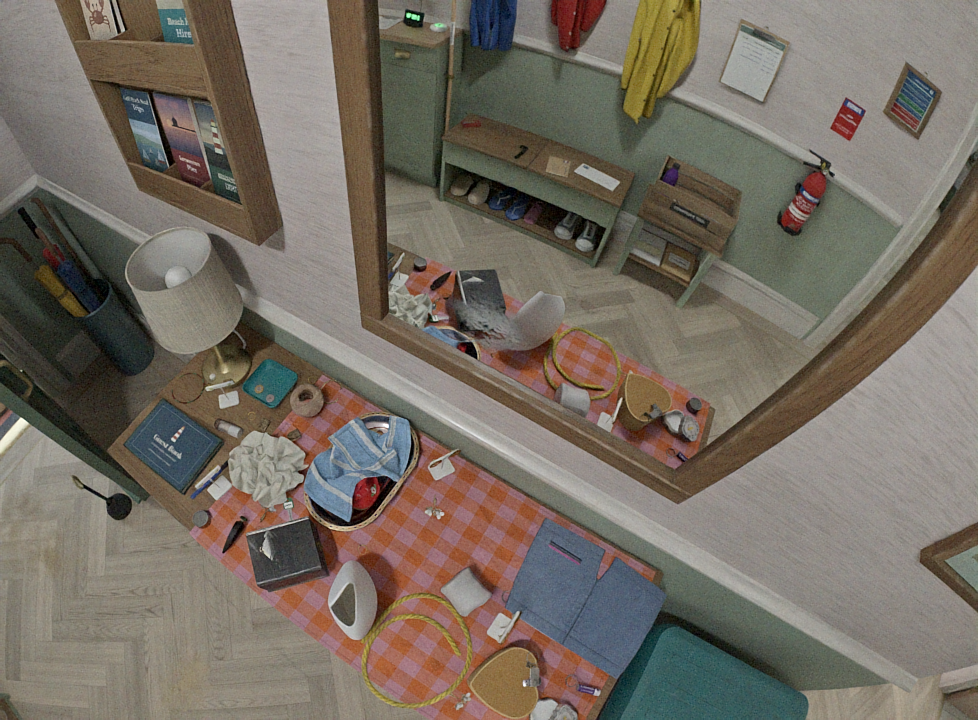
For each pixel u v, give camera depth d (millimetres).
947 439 242
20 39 774
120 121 729
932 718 753
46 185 1473
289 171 636
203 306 847
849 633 527
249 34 469
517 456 830
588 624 791
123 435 1079
